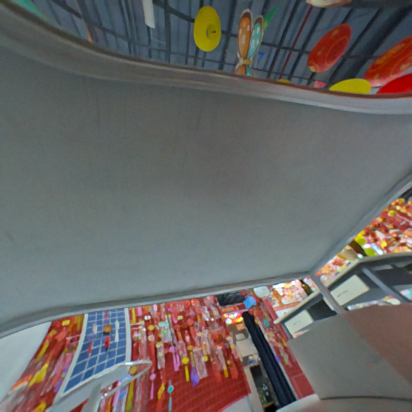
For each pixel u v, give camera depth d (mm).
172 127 534
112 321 1691
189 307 3721
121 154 553
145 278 1043
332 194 912
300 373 3983
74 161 535
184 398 2837
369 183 924
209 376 2989
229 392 2935
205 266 1102
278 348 4439
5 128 448
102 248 804
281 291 8300
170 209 741
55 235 699
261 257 1182
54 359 2966
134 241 819
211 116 538
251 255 1137
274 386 5413
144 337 3233
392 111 621
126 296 1139
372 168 851
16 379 2896
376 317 598
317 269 1462
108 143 524
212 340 3304
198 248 964
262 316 4976
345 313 589
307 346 715
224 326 3555
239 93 478
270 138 629
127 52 2998
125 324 1689
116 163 568
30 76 403
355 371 593
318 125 634
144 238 821
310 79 2899
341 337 597
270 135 621
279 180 768
